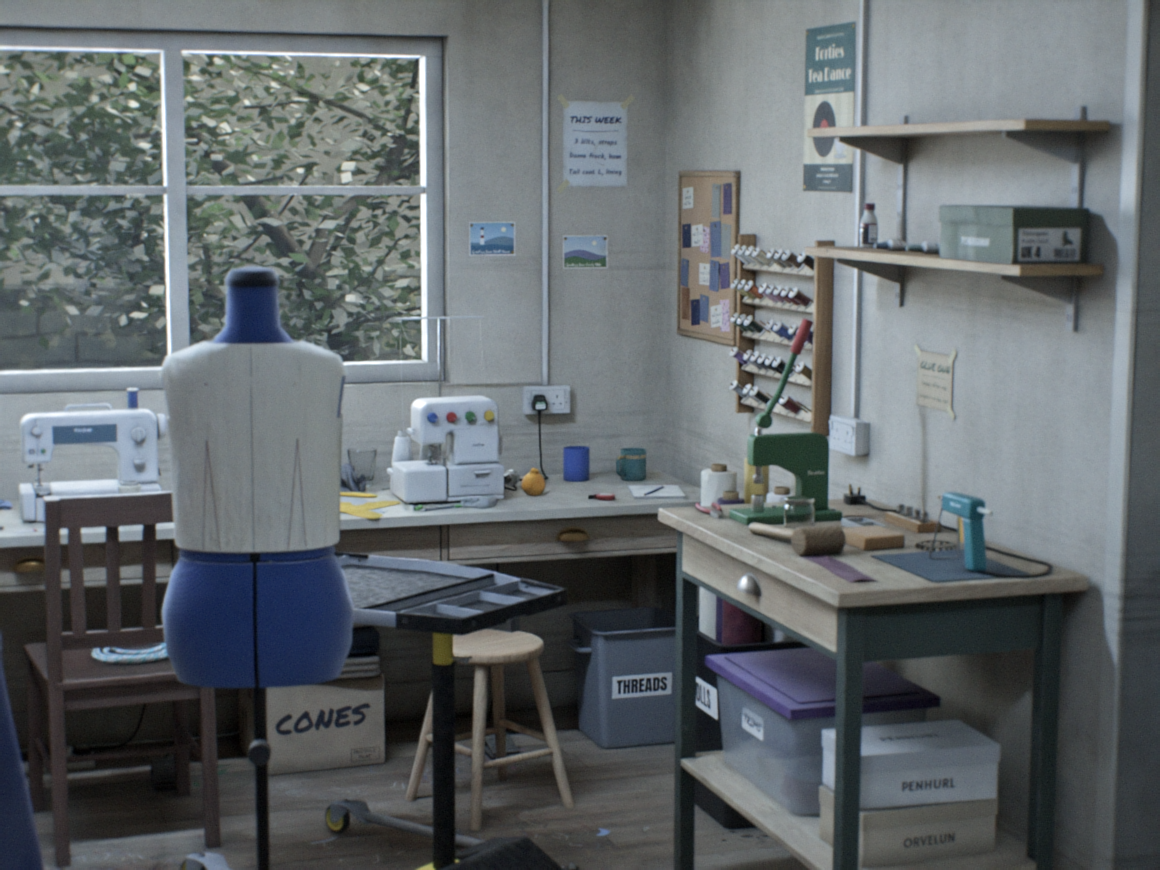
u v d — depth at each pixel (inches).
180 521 145.26
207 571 144.39
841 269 198.21
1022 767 168.29
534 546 220.40
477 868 175.21
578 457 236.80
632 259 244.74
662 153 244.14
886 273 185.01
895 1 184.94
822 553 163.87
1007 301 167.67
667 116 243.36
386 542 215.09
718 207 227.08
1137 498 151.67
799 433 179.85
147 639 192.54
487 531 218.48
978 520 156.69
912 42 182.06
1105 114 152.60
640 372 247.02
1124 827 155.27
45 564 187.81
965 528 157.25
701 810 209.13
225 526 143.74
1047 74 160.29
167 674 194.24
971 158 172.54
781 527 176.54
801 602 159.05
